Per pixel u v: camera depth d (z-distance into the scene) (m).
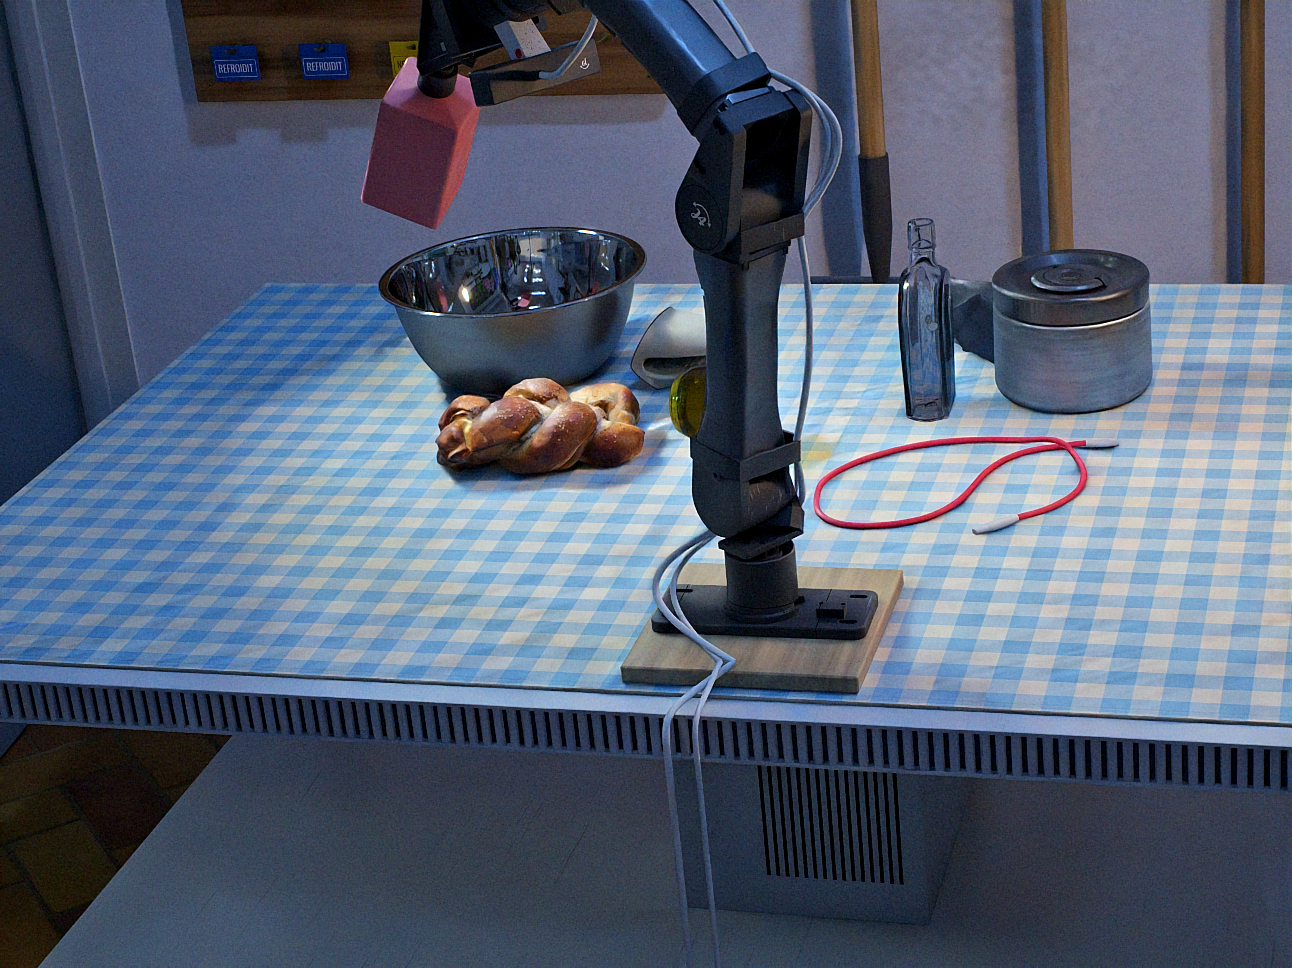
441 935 2.694
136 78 3.646
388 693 2.177
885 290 2.989
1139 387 2.592
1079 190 3.315
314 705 2.195
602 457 2.566
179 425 2.806
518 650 2.222
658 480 2.536
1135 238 3.320
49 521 2.591
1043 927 2.599
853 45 3.242
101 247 3.771
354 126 3.577
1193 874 2.662
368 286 3.189
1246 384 2.617
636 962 2.612
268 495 2.598
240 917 2.765
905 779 2.558
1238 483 2.396
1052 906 2.633
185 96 3.635
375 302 3.129
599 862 2.797
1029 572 2.265
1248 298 2.847
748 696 2.104
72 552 2.512
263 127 3.619
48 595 2.424
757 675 2.107
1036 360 2.570
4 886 3.323
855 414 2.645
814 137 3.389
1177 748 1.980
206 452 2.724
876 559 2.320
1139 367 2.585
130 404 2.882
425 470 2.618
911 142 3.354
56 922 3.229
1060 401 2.576
